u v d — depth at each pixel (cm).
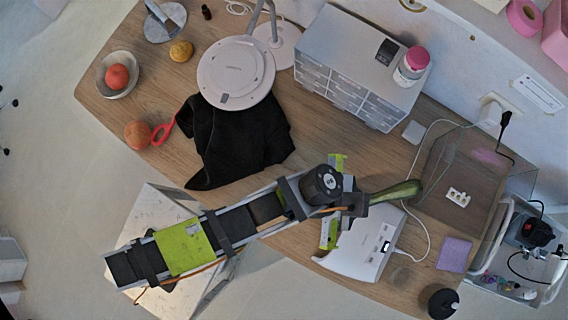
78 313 128.2
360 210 49.2
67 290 132.3
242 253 134.2
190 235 41.2
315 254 77.3
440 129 87.1
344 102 83.9
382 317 136.7
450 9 35.7
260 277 143.1
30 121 163.2
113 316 130.8
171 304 71.8
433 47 69.8
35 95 168.8
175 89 89.5
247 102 56.2
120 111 87.4
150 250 38.4
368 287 74.6
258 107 85.8
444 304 63.8
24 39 183.3
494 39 34.7
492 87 68.0
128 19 97.0
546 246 65.8
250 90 56.1
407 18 66.4
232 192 81.6
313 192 46.2
